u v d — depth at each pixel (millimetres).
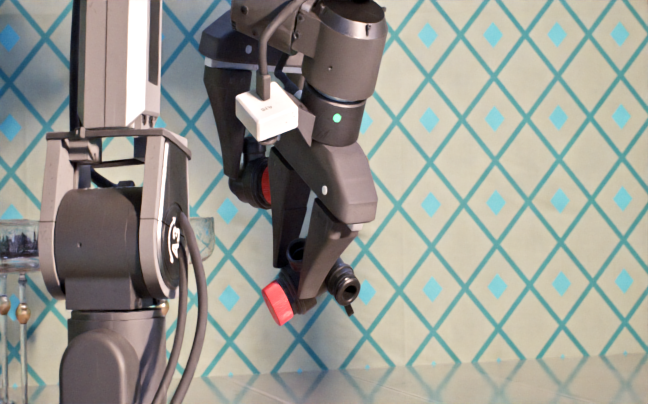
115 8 1254
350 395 2078
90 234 1235
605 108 2466
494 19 2426
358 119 1500
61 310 2280
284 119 1466
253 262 2342
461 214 2414
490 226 2424
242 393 2126
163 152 1237
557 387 2101
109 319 1232
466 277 2415
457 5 2412
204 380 2279
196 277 1231
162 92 2312
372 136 2383
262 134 1461
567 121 2452
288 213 1560
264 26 1479
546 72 2444
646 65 2481
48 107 2276
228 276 2334
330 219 1498
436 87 2405
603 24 2465
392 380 2221
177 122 2317
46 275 1248
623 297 2472
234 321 2336
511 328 2431
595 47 2462
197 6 2324
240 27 1493
